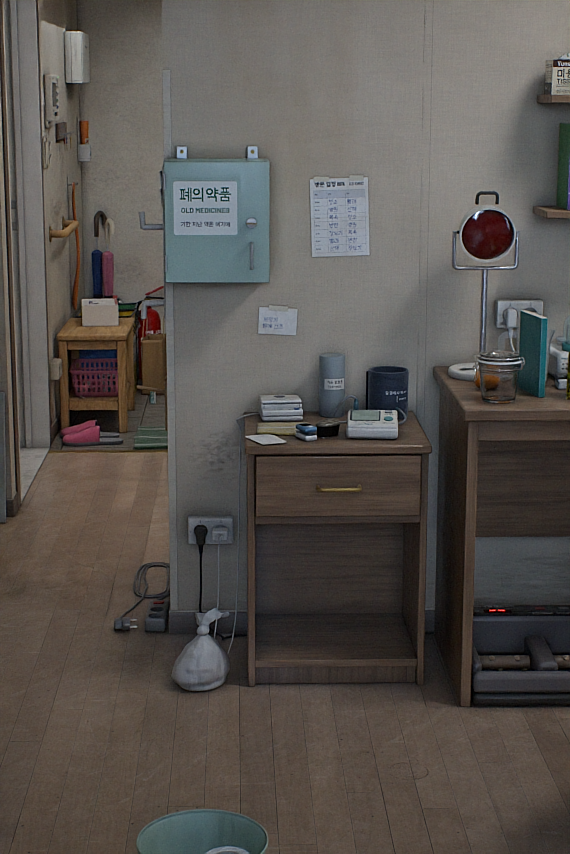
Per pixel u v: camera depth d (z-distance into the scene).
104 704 3.655
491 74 3.842
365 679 3.789
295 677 3.782
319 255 3.925
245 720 3.563
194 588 4.110
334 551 4.053
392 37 3.814
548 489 4.037
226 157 3.865
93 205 7.734
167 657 3.959
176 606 4.118
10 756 3.368
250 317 3.956
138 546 4.926
